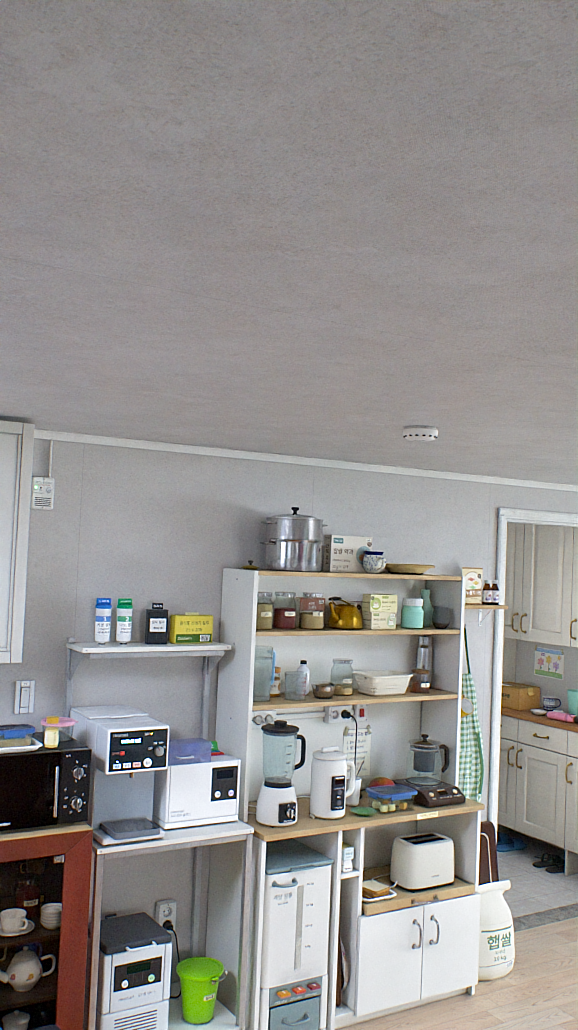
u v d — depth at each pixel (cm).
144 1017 333.1
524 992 412.3
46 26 75.8
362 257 131.6
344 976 375.7
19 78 84.6
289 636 408.4
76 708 354.2
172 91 85.8
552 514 495.2
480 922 422.2
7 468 319.6
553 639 584.2
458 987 400.7
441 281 141.5
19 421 333.4
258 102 87.2
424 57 78.1
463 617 427.0
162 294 155.6
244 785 367.3
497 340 178.3
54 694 356.9
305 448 381.8
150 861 376.4
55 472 358.2
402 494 445.7
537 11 70.8
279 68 80.8
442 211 112.8
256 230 122.3
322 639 417.4
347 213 114.8
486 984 418.4
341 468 427.5
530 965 440.0
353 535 430.5
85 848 309.7
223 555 395.4
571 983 423.0
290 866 360.7
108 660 368.3
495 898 430.4
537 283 140.5
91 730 335.3
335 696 403.3
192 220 119.6
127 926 344.3
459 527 464.0
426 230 119.6
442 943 396.4
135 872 373.0
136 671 374.3
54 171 105.6
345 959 375.2
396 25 73.5
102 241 129.5
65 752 309.0
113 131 94.6
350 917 379.9
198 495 389.6
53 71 83.0
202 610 389.9
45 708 355.0
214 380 234.3
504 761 613.9
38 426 345.8
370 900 380.8
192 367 218.4
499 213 112.6
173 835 337.4
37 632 353.8
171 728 381.9
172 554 383.1
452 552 461.5
